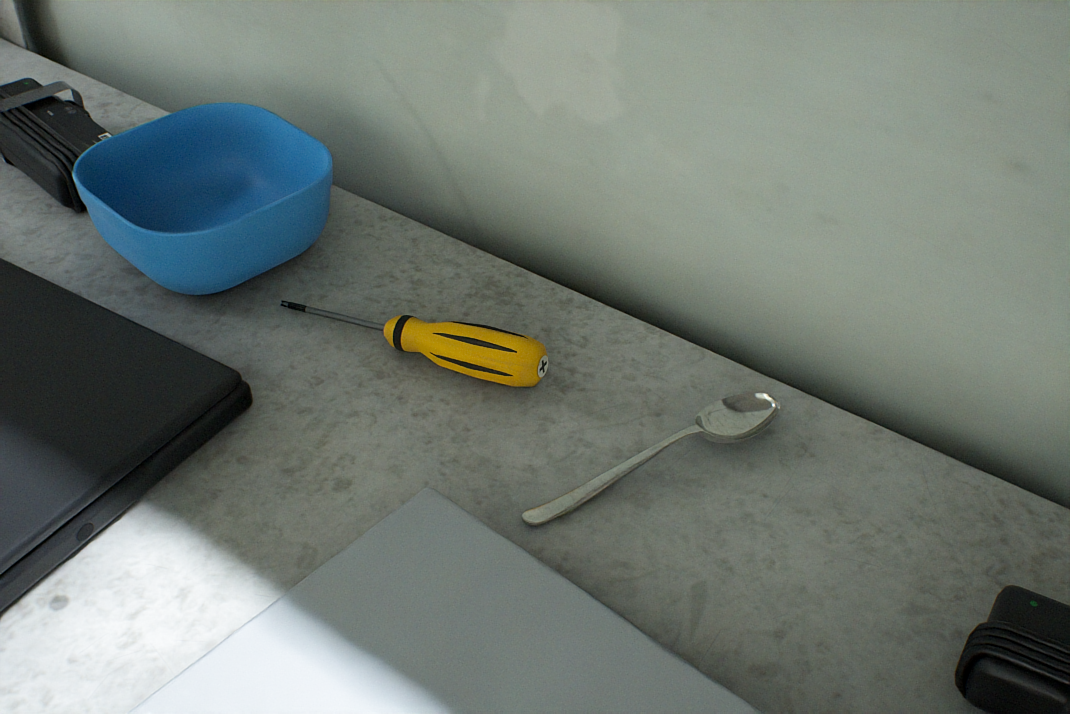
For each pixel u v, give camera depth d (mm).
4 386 446
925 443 487
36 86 623
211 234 490
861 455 456
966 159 412
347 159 619
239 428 464
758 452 457
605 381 488
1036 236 411
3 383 448
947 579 410
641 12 462
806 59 430
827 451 457
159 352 463
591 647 358
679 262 517
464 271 546
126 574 408
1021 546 422
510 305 526
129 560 413
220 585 405
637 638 361
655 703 344
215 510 431
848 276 467
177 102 686
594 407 475
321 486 441
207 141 579
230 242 498
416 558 384
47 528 395
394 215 581
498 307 525
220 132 579
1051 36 374
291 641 359
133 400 441
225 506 433
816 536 424
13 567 391
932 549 420
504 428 466
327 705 342
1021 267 421
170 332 510
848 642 389
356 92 587
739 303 508
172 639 388
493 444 459
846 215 453
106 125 646
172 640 387
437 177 584
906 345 468
